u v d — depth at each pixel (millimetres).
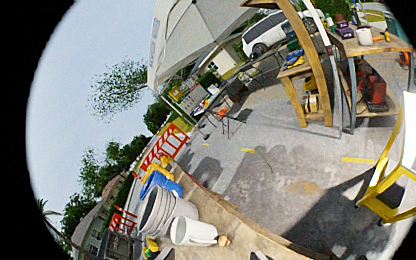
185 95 3785
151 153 3154
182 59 2699
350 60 367
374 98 447
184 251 331
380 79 320
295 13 410
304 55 885
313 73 710
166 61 2185
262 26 3707
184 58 2734
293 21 468
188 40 2209
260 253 53
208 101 2580
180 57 2533
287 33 1831
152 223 280
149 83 2034
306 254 323
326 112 906
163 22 653
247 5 548
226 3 1568
